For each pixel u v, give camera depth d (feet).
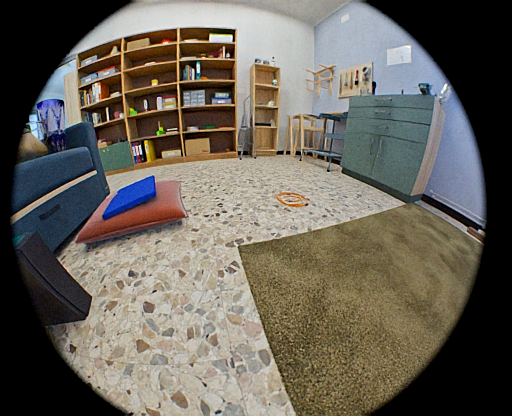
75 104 3.913
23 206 0.612
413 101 1.781
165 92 5.262
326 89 5.989
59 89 5.022
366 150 3.597
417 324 0.572
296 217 2.195
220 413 0.366
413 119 1.957
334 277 1.177
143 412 0.273
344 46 3.820
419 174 2.268
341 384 0.434
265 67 5.416
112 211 1.500
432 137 1.820
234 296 1.100
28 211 0.677
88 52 2.352
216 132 6.986
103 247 1.445
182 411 0.344
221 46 4.334
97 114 4.090
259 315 0.954
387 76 2.883
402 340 0.529
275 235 1.820
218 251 1.568
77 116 4.290
